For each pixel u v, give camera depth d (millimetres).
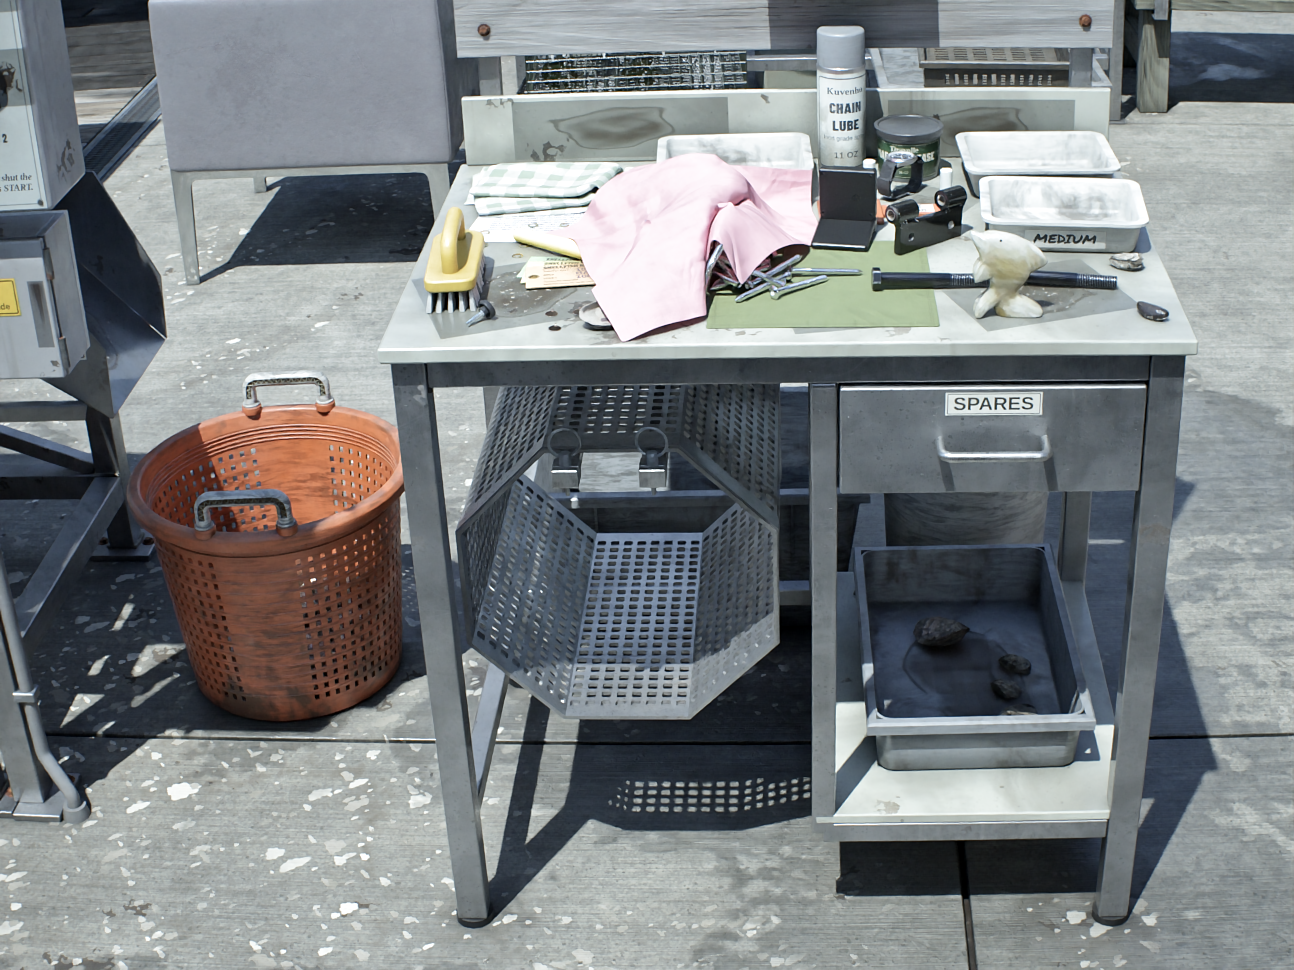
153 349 3044
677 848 2744
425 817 2828
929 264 2350
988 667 2762
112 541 3536
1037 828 2486
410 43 4365
